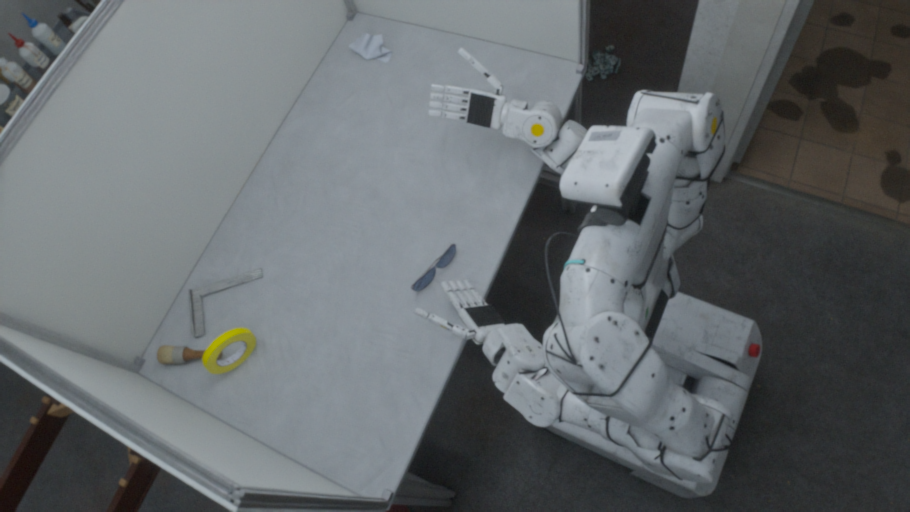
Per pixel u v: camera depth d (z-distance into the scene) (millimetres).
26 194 1084
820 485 1805
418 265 1463
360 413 1344
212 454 929
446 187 1535
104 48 1134
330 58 1785
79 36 1070
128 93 1220
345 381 1380
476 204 1501
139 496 1545
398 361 1377
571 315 892
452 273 1439
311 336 1440
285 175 1642
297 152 1666
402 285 1450
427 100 1656
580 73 1594
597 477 1942
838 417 1872
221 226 1614
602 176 817
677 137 952
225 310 1510
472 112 1362
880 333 1947
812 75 2380
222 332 1487
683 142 962
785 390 1937
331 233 1543
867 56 2369
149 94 1270
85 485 2243
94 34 1083
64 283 1224
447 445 2070
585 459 1971
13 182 1052
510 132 1314
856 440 1834
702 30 1660
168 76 1300
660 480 1645
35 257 1142
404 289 1445
